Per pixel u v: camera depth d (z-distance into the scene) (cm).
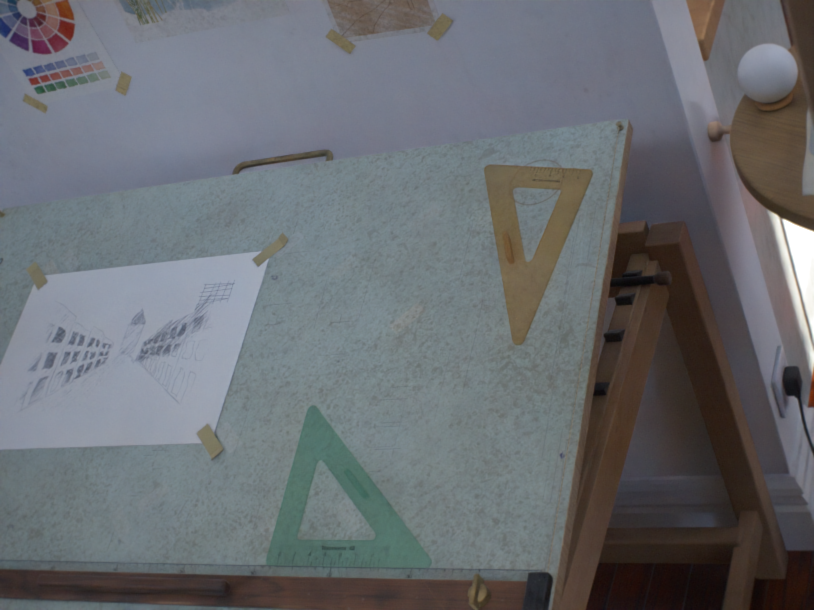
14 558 174.5
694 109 186.5
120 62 207.0
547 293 161.4
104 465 177.0
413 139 199.4
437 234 174.7
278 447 165.8
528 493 146.7
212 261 190.4
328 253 181.5
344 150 204.9
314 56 194.9
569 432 148.9
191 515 165.6
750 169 179.0
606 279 159.8
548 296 161.0
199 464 169.9
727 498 227.3
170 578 158.1
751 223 216.8
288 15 191.5
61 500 176.8
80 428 182.7
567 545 142.8
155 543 165.6
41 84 215.0
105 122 216.4
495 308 163.5
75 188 228.8
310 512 158.0
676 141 185.4
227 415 172.6
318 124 203.1
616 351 176.8
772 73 182.7
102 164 222.9
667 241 186.8
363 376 166.4
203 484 167.7
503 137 179.7
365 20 187.8
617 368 174.7
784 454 218.8
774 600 223.4
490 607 139.7
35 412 188.5
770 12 242.4
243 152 211.5
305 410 167.4
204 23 196.8
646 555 220.6
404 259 174.7
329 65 195.1
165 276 193.0
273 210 191.3
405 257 174.9
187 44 200.6
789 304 236.9
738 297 200.3
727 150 200.8
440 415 157.9
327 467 160.7
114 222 205.6
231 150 212.0
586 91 184.5
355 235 181.2
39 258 208.7
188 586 156.1
